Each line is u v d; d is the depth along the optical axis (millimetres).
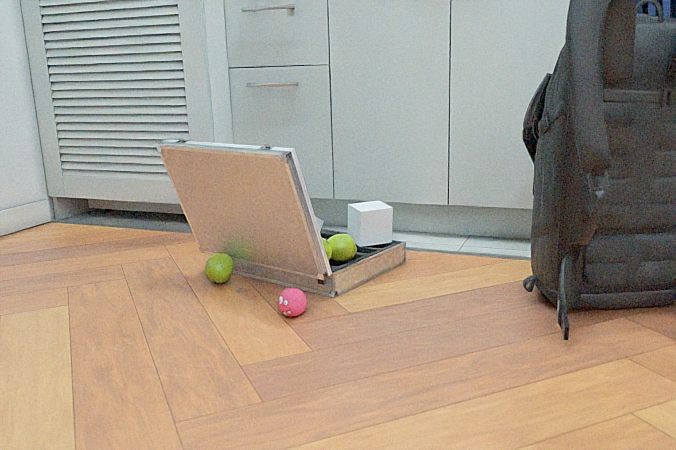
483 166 1741
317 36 1827
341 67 1823
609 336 1162
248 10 1841
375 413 928
